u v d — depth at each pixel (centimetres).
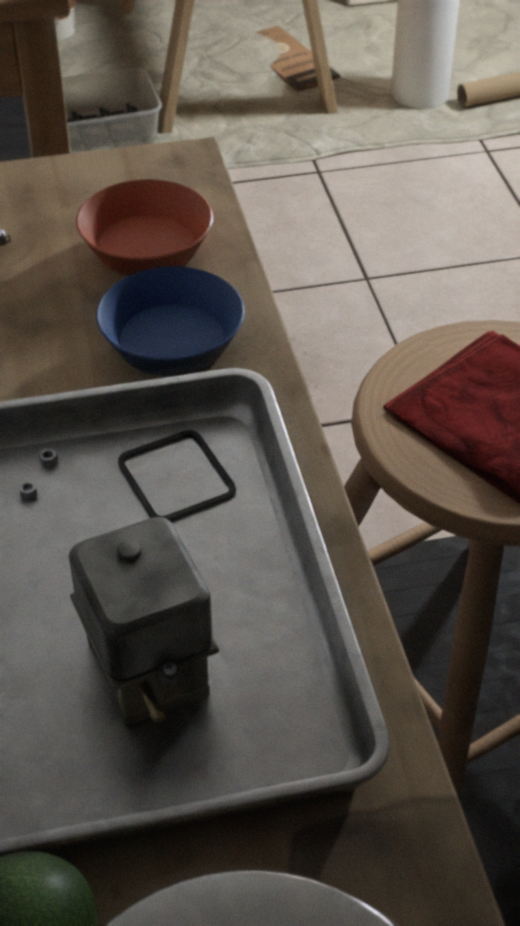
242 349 91.0
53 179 105.3
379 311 212.2
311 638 73.5
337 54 269.2
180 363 86.9
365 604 75.5
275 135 248.0
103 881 63.8
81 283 96.1
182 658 67.0
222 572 76.8
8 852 62.0
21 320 93.1
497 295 215.0
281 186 236.6
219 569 76.9
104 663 66.5
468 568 125.7
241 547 78.1
